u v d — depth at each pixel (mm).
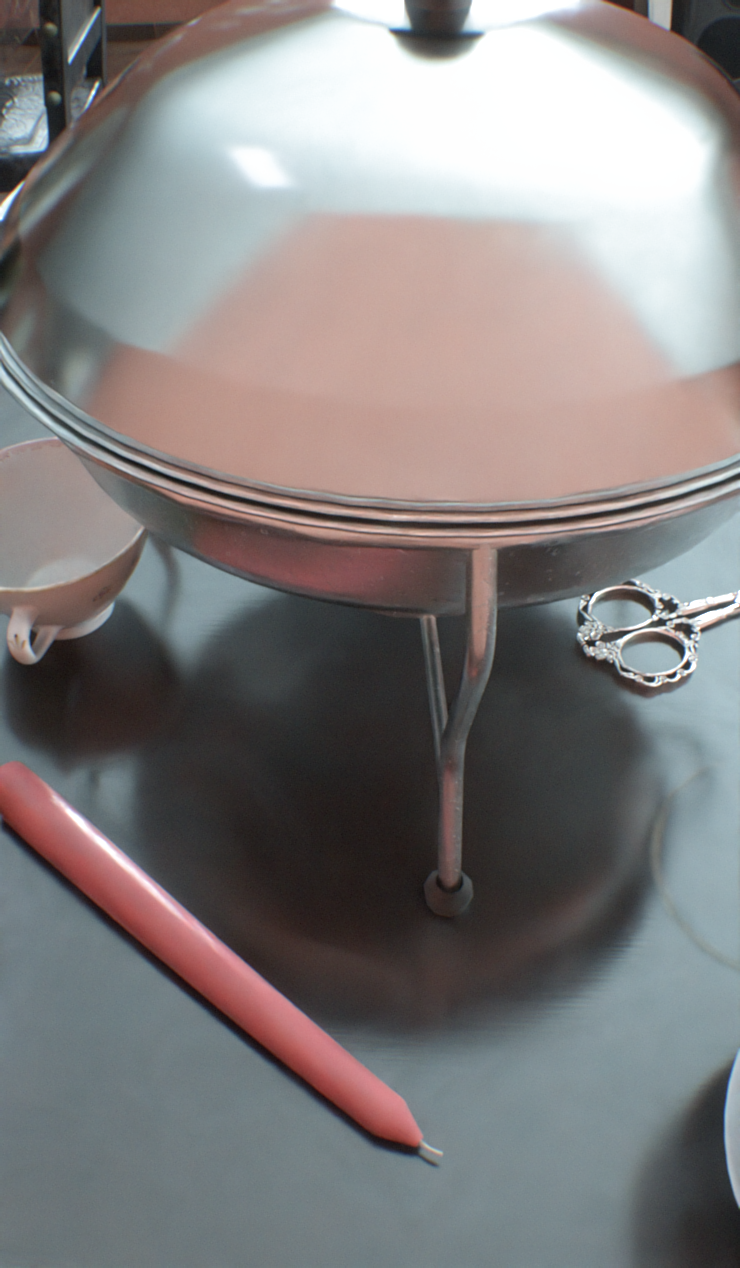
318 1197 321
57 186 310
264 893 390
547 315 259
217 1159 328
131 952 374
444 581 301
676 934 379
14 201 341
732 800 416
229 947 376
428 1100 341
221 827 407
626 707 445
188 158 275
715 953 374
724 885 392
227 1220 315
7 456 461
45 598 412
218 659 460
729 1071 346
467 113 268
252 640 467
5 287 314
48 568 480
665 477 269
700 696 449
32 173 339
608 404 262
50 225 304
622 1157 328
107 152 296
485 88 273
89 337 283
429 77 274
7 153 1874
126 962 371
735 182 283
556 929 381
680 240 269
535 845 403
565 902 388
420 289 257
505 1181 324
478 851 402
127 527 467
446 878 378
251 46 296
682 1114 337
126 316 277
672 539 314
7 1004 360
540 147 264
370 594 308
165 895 371
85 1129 333
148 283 275
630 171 266
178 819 409
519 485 262
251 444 266
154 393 273
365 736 435
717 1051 351
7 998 361
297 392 261
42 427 561
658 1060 349
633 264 264
